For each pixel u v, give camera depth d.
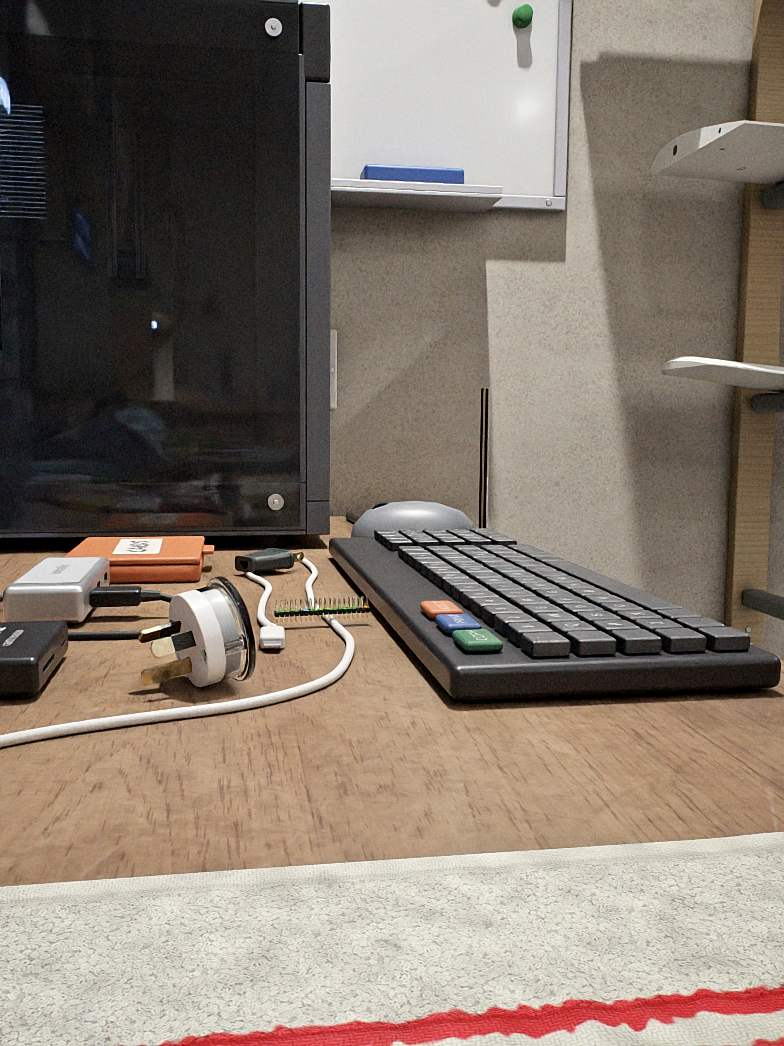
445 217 1.078
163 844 0.248
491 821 0.264
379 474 1.096
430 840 0.251
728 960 0.190
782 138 0.924
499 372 1.106
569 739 0.332
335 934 0.198
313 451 0.794
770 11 1.094
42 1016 0.171
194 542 0.709
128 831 0.256
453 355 1.096
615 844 0.250
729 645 0.391
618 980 0.183
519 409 1.114
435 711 0.362
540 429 1.120
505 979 0.183
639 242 1.116
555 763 0.308
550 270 1.103
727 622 1.172
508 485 1.121
